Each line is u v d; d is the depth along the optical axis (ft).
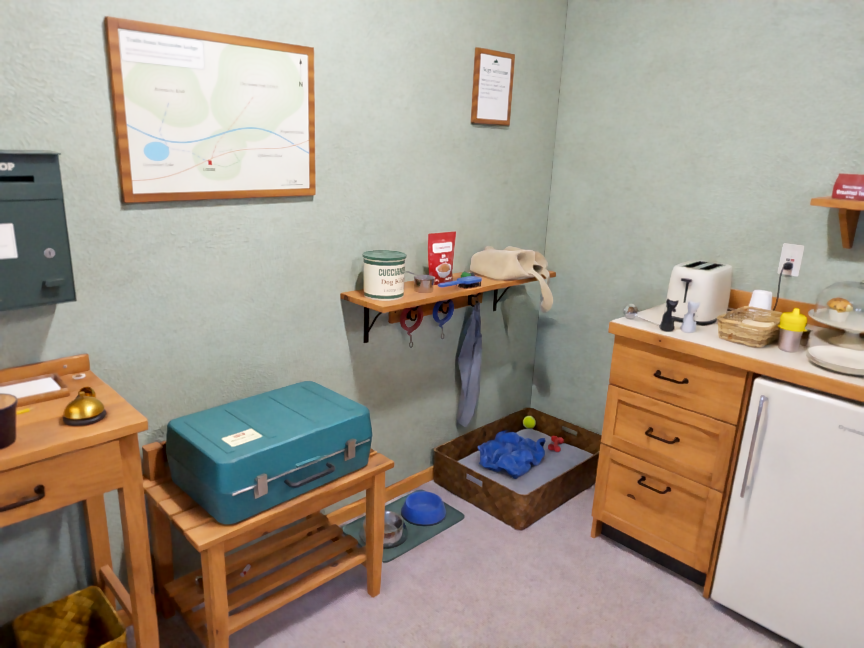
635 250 8.964
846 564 5.862
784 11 7.152
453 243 8.022
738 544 6.576
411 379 8.574
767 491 6.267
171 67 5.418
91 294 5.442
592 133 9.131
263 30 5.975
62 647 5.662
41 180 4.629
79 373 5.433
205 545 5.145
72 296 4.956
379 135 7.228
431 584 7.156
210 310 6.257
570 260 9.773
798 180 7.340
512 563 7.570
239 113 5.941
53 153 4.597
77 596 5.656
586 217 9.440
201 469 5.373
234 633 6.343
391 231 7.700
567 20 9.105
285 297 6.844
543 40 8.875
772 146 7.476
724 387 6.487
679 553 7.190
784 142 7.377
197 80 5.597
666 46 8.160
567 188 9.590
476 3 7.813
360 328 7.710
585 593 7.118
